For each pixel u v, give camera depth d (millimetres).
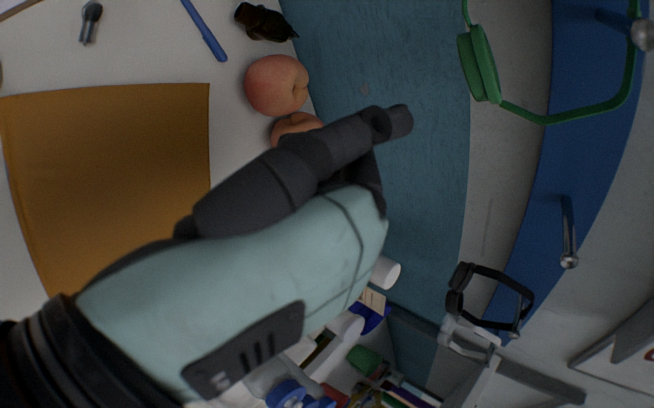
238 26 292
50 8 137
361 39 288
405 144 347
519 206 269
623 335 174
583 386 307
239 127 337
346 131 99
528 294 244
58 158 183
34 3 120
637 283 168
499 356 490
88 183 212
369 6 252
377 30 267
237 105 326
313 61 365
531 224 244
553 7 121
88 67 189
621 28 69
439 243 418
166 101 253
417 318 643
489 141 255
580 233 198
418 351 862
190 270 57
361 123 103
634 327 157
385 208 96
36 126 159
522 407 571
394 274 397
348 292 94
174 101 260
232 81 311
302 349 566
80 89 185
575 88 143
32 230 171
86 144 203
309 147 88
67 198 197
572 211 181
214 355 53
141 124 240
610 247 191
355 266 85
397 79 292
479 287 407
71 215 203
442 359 753
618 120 125
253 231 69
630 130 120
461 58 150
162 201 278
